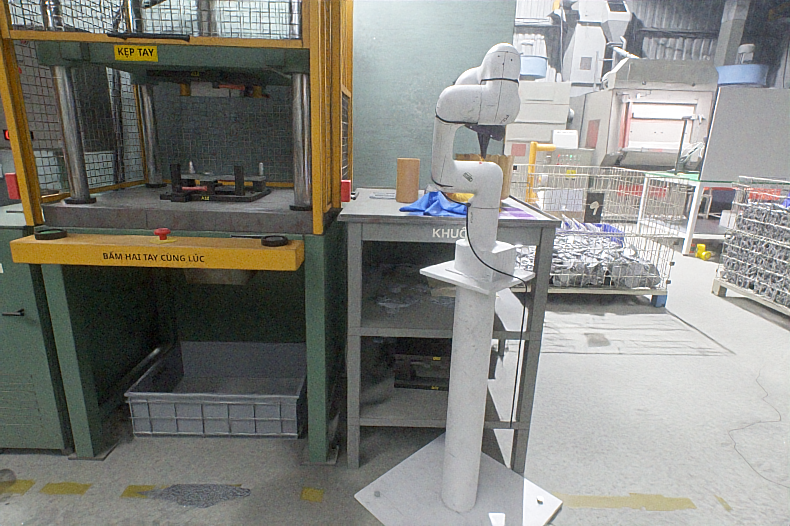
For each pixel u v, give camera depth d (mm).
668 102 5588
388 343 1932
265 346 1929
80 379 1391
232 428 1580
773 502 1387
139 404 1547
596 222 2832
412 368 1696
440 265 1195
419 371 1710
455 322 1179
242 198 1441
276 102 1864
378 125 1890
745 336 2599
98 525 1232
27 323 1319
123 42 1120
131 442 1561
